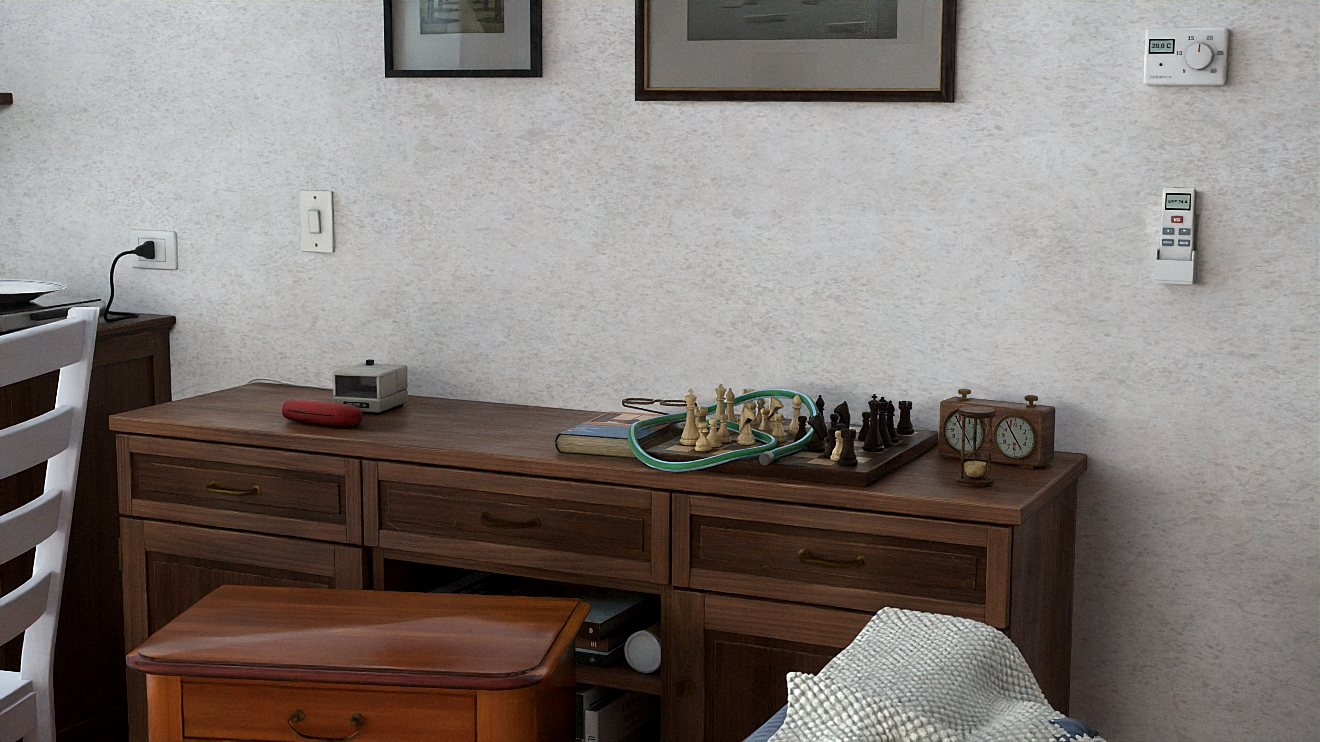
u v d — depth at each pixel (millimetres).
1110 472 2882
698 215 3129
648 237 3175
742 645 2734
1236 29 2711
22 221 3792
